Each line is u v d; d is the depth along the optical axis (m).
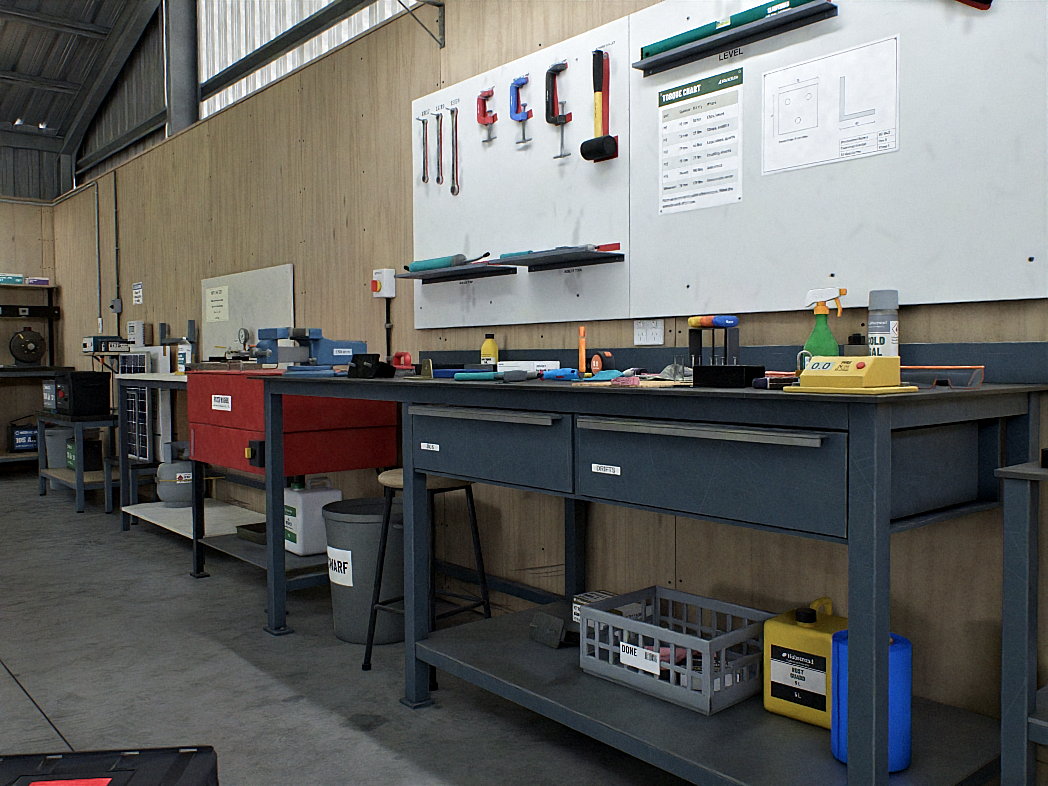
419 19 3.671
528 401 2.134
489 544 3.415
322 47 4.812
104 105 7.785
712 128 2.521
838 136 2.230
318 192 4.368
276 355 3.004
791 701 1.980
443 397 2.399
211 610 3.544
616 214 2.813
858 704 1.508
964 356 2.034
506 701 2.590
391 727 2.414
